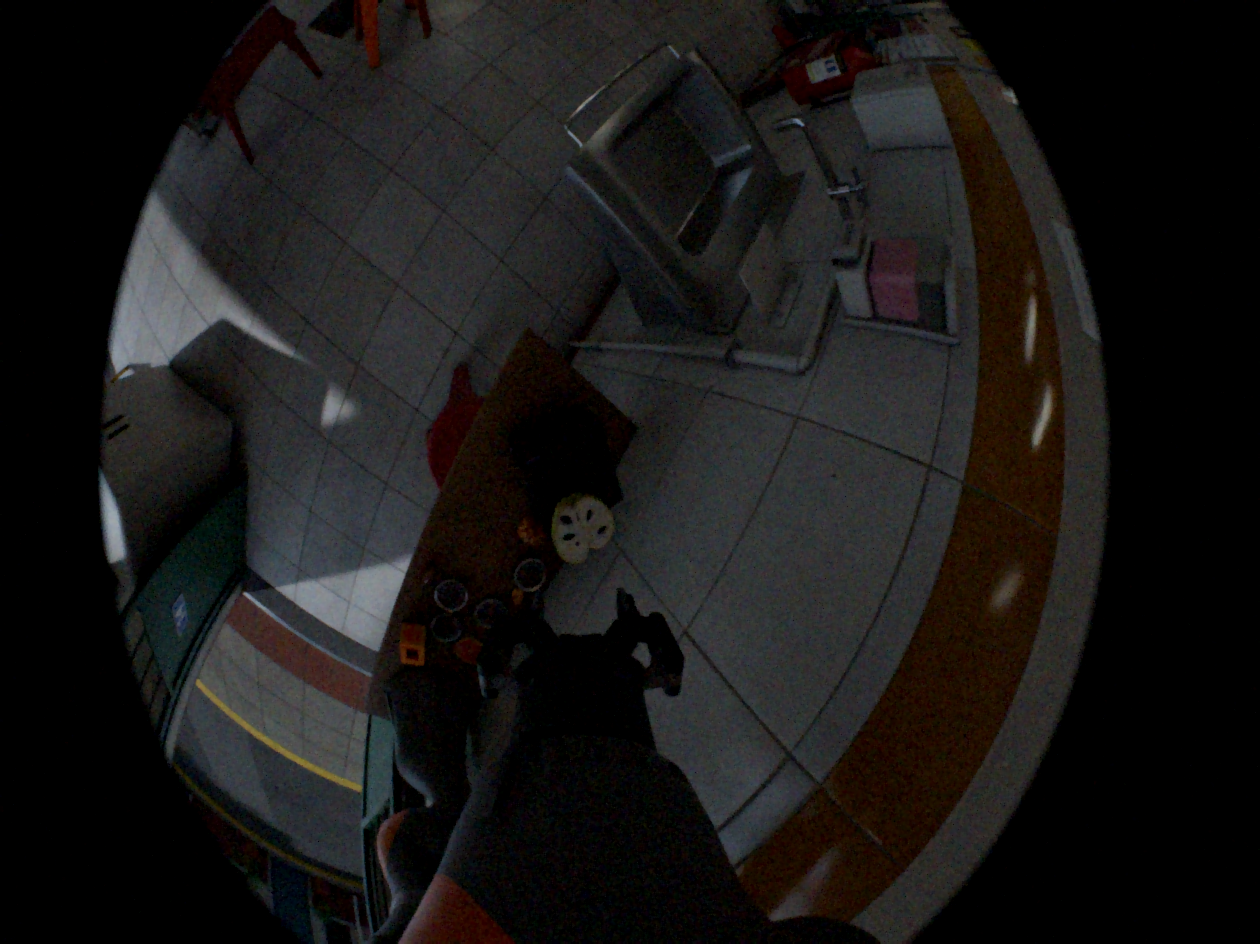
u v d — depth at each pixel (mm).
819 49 701
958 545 157
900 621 186
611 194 471
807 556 302
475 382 1232
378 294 956
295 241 692
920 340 250
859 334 338
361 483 1093
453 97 820
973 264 172
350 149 689
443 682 612
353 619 1175
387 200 858
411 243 963
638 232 511
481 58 790
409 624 550
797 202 556
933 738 101
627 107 428
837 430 329
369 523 1143
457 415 829
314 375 894
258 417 773
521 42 823
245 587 807
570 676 129
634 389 777
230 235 449
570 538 453
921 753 104
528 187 1099
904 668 162
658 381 707
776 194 616
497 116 935
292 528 948
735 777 237
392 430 1116
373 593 1208
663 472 565
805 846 137
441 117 833
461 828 55
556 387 584
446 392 1187
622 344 900
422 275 1021
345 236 815
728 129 556
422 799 698
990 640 90
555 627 604
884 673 177
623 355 918
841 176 455
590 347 1149
